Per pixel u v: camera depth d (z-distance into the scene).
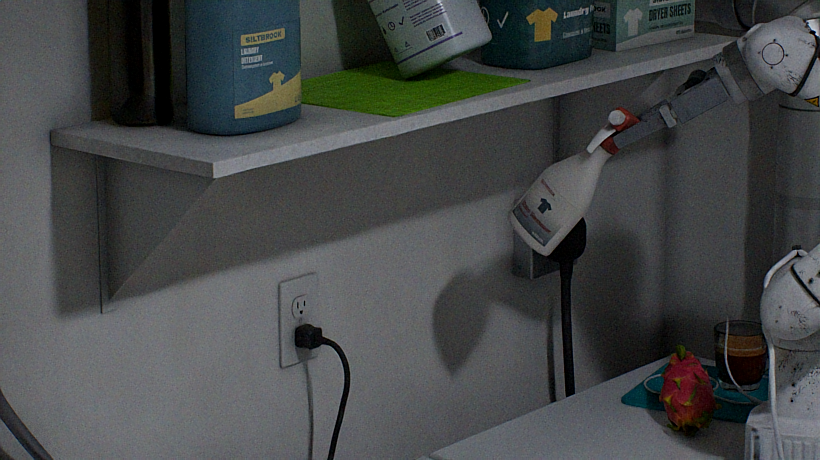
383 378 3.125
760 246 3.500
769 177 3.466
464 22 2.831
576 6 2.995
